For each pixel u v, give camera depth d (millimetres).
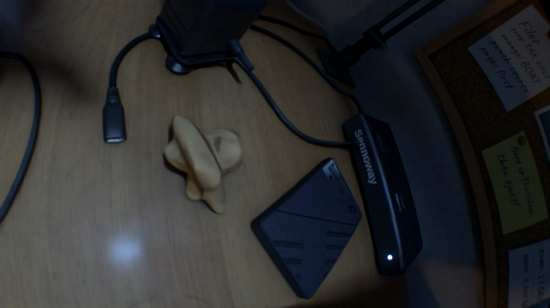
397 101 253
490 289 121
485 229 142
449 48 172
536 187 95
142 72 112
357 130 196
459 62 165
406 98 241
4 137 57
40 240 58
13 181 57
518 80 106
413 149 237
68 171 75
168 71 123
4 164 55
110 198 83
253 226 115
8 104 60
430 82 199
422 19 201
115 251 76
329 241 136
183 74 129
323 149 184
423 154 226
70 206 71
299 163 160
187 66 124
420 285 211
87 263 67
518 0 74
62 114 79
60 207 68
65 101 81
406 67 235
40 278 52
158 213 94
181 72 122
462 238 174
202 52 121
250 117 148
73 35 90
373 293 162
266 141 148
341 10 312
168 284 84
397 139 256
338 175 167
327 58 262
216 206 102
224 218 112
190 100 125
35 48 73
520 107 109
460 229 178
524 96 103
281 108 171
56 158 72
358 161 195
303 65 223
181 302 84
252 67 127
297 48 221
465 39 152
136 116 102
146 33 117
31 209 59
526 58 91
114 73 96
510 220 119
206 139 96
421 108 224
